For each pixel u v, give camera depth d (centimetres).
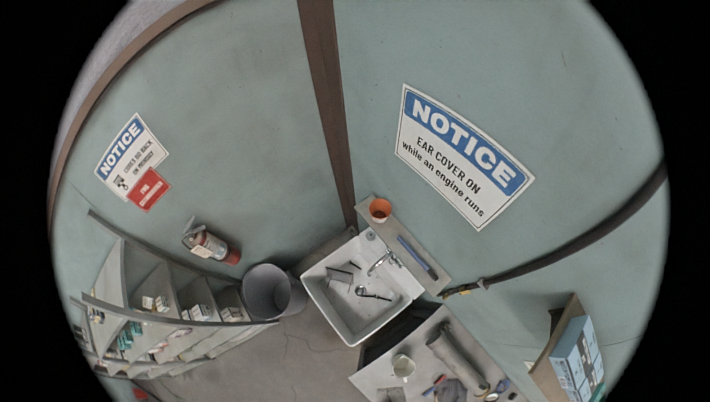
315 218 164.4
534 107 18.5
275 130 81.9
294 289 151.2
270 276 175.1
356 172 100.1
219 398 115.5
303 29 50.6
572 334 15.0
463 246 57.3
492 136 29.2
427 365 83.8
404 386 78.4
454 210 52.2
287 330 171.6
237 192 91.8
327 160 121.8
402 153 57.1
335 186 149.0
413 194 66.7
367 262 151.0
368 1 26.3
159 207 59.5
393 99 45.8
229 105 58.0
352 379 82.5
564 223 22.2
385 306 134.0
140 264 61.8
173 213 68.0
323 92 81.2
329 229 197.4
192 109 47.5
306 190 130.2
